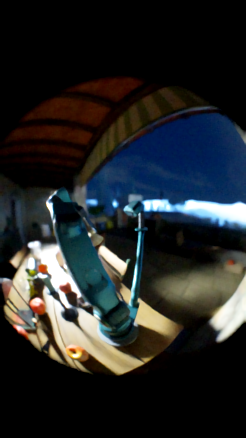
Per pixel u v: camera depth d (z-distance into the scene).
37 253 0.589
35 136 0.447
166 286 1.171
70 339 0.101
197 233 2.288
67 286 0.350
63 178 2.703
